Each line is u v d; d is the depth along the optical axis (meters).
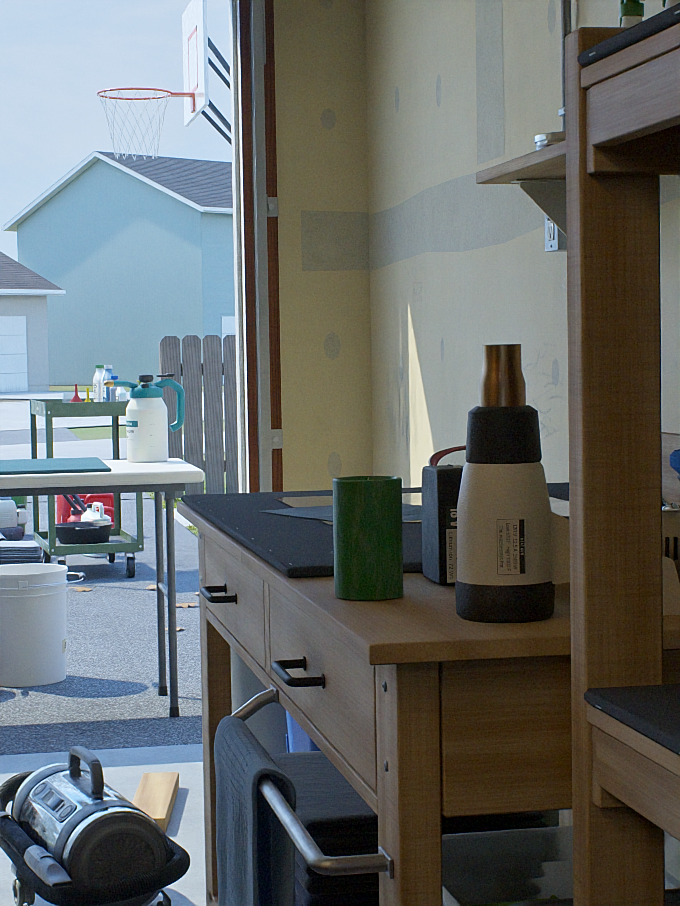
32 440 9.383
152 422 5.674
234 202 4.803
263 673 2.299
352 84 4.769
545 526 1.626
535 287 3.384
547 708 1.578
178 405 5.760
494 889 2.594
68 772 3.592
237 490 13.282
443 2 3.979
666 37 1.205
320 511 2.584
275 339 4.764
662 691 1.382
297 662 1.989
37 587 5.962
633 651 1.412
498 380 1.623
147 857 3.307
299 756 2.900
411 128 4.302
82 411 8.688
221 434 13.237
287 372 4.778
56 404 8.654
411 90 4.291
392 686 1.568
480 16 3.693
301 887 2.585
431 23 4.088
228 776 2.054
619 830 1.418
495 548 1.610
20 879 3.595
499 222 3.601
